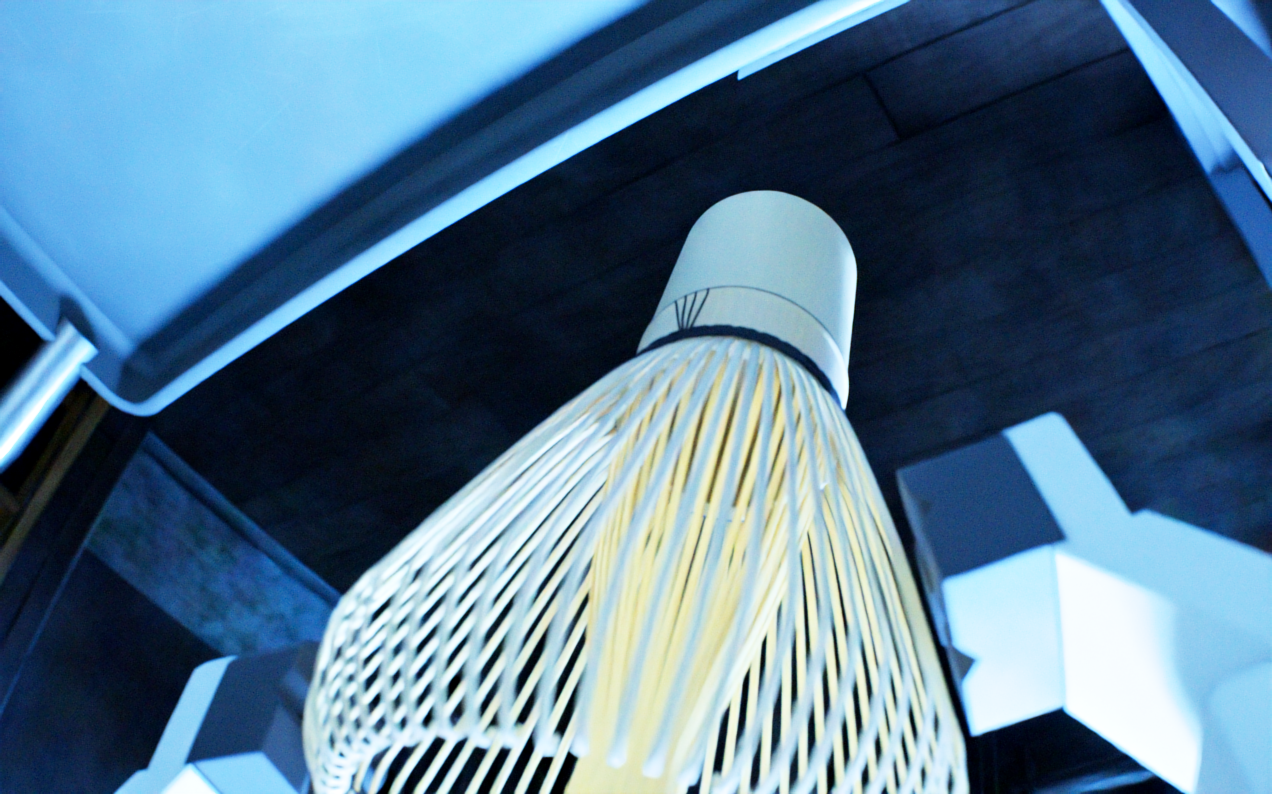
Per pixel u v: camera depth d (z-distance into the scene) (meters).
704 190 1.133
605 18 0.207
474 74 0.221
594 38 0.211
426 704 0.094
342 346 1.411
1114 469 1.356
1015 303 1.174
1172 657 0.052
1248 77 0.327
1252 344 1.139
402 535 1.744
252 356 1.457
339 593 1.943
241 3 0.211
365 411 1.510
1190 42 0.371
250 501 1.754
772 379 0.092
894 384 1.306
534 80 0.221
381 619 0.084
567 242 1.218
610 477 0.102
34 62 0.227
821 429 0.086
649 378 0.090
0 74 0.230
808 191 1.111
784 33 0.183
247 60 0.224
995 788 1.628
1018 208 1.073
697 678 0.079
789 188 1.113
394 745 0.090
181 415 1.598
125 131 0.244
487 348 1.372
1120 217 1.051
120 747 1.405
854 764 0.054
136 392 0.308
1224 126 0.354
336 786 0.080
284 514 1.764
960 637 0.063
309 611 1.904
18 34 0.220
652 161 1.114
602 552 0.092
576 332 1.326
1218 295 1.097
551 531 0.062
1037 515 0.062
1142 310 1.141
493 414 1.470
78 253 0.281
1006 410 1.307
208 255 0.275
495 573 0.060
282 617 1.836
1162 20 0.398
